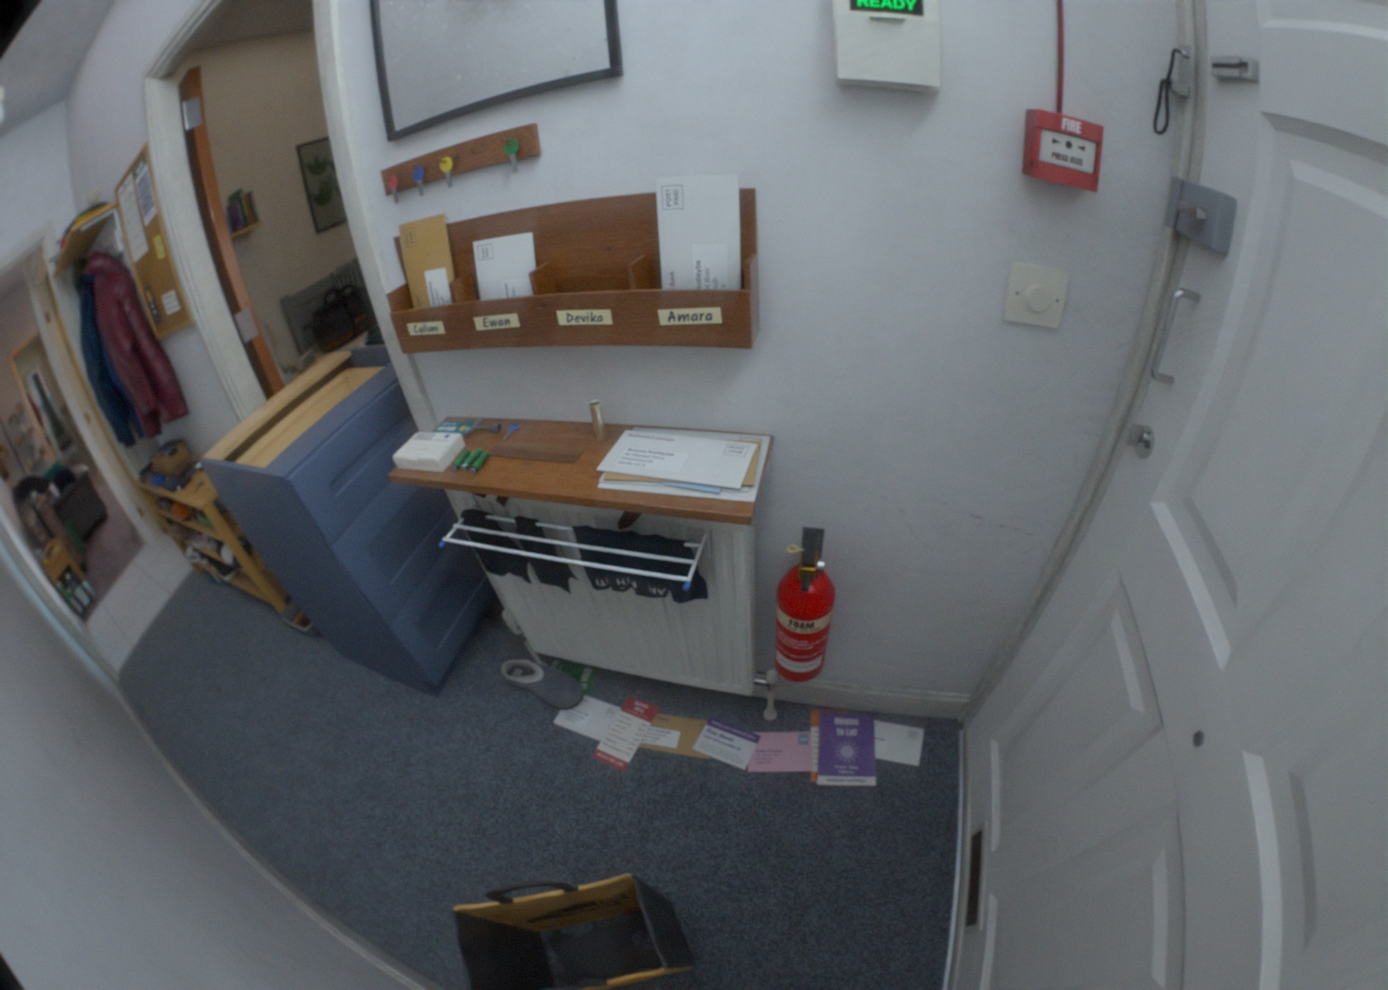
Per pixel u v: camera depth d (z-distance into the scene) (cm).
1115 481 65.2
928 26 37.2
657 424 87.5
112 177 59.4
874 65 42.3
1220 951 17.9
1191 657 40.9
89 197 52.5
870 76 43.3
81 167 52.6
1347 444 20.3
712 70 49.0
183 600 167.9
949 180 51.9
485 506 97.8
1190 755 36.2
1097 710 60.7
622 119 55.1
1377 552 15.9
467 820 110.4
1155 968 25.4
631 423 88.5
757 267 65.1
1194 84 28.8
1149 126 37.3
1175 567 47.3
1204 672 37.9
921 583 97.9
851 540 94.7
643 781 120.7
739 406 81.6
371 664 141.2
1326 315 20.8
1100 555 68.1
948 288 61.3
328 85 50.4
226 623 158.6
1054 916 50.9
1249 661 30.8
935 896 91.3
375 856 98.6
